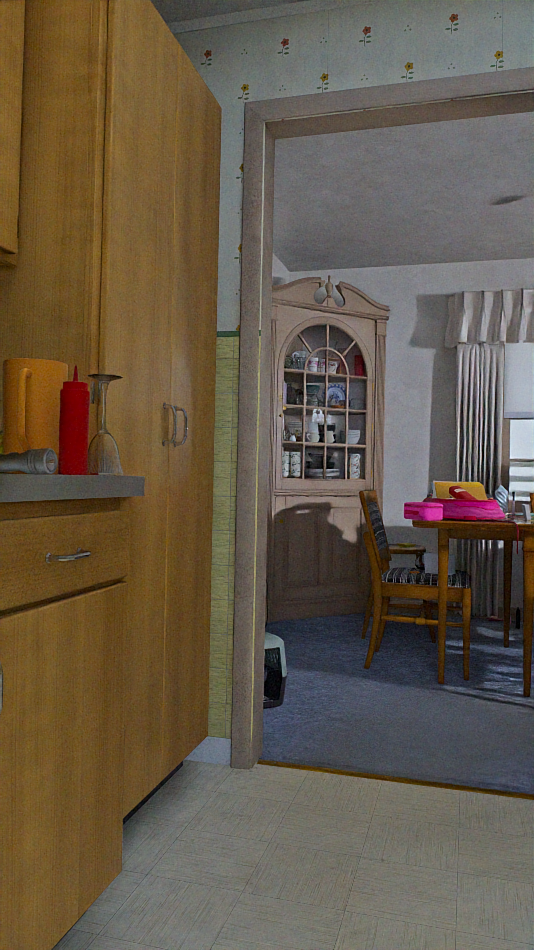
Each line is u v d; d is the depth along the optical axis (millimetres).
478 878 1651
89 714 1307
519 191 3686
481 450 4721
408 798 2063
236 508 2267
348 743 2484
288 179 3603
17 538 1089
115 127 1571
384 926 1466
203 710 2164
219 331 2306
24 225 1576
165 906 1519
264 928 1452
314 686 3161
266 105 2263
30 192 1573
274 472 4572
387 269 5038
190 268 2006
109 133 1557
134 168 1663
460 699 3013
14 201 1521
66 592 1227
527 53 2068
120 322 1610
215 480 2301
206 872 1654
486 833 1864
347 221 4176
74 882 1264
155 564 1813
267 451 2368
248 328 2267
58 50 1561
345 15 2215
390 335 5024
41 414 1384
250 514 2258
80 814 1281
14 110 1514
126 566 1440
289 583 4636
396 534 4989
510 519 3350
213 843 1787
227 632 2282
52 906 1196
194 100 2012
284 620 4612
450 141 3159
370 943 1410
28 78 1580
